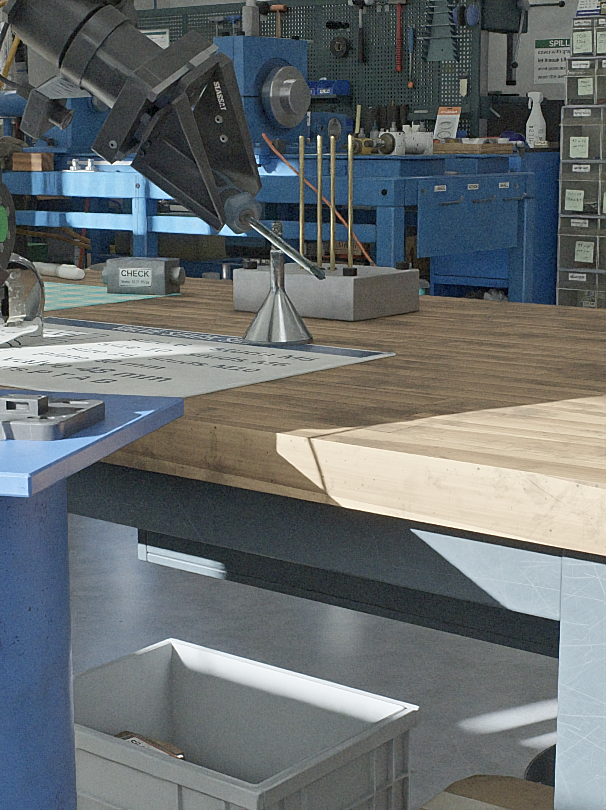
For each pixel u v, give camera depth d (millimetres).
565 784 893
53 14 1035
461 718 2716
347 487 913
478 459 864
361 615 3303
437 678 2918
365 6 7533
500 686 2874
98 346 1315
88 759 1684
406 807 1754
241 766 1920
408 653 3060
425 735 2640
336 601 1243
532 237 4795
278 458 944
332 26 7661
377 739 1678
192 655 1947
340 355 1258
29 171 5067
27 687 844
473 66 7226
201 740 1959
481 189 4509
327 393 1086
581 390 1098
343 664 2997
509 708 2763
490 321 1507
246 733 1906
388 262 4200
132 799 1648
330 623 3250
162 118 1036
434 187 4306
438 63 7345
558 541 826
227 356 1254
